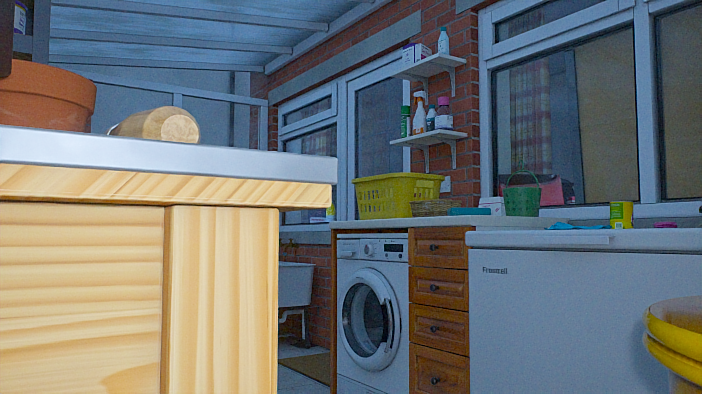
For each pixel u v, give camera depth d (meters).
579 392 1.524
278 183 0.215
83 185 0.176
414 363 2.212
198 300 0.205
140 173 0.186
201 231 0.207
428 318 2.164
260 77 5.189
